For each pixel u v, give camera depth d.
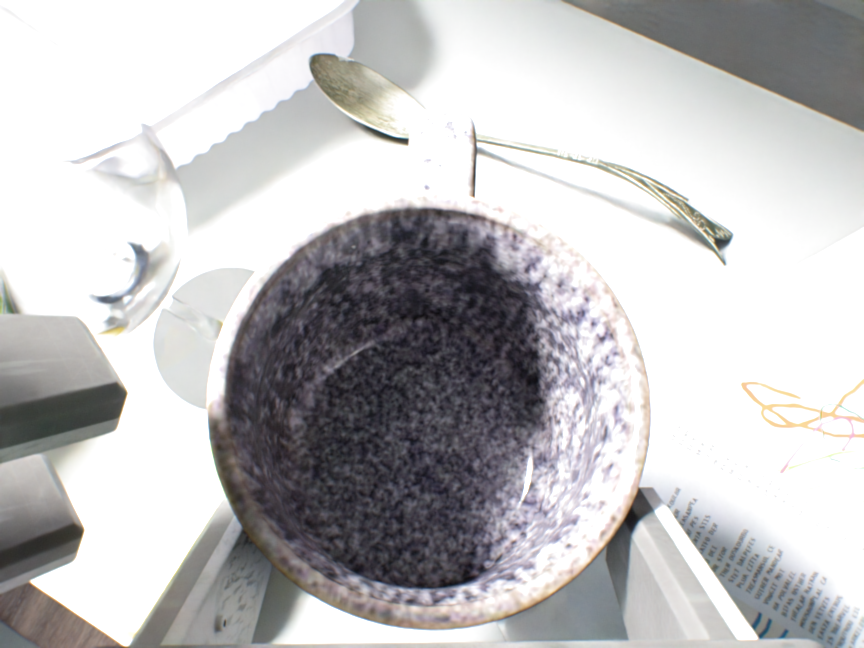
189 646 0.085
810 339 0.310
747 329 0.313
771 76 0.419
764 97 0.338
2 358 0.097
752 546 0.291
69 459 0.318
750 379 0.307
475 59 0.352
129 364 0.327
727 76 0.344
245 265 0.335
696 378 0.309
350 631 0.294
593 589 0.291
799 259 0.319
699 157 0.333
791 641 0.084
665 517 0.134
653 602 0.119
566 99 0.344
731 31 0.403
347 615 0.296
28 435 0.094
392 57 0.356
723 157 0.333
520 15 0.357
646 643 0.084
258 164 0.346
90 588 0.305
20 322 0.105
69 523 0.118
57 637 1.180
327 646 0.084
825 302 0.313
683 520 0.295
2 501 0.115
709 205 0.328
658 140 0.337
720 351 0.311
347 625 0.295
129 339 0.330
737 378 0.308
